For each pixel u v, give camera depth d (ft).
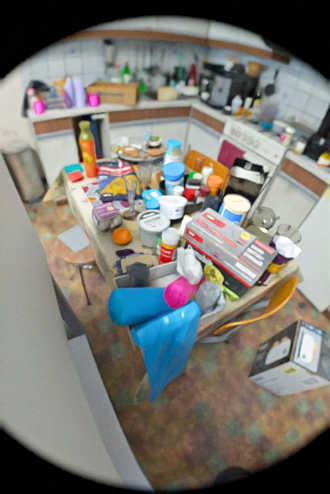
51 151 5.231
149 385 1.882
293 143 4.523
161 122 6.324
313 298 5.053
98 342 4.164
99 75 5.898
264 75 5.625
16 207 1.336
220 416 3.500
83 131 2.847
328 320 4.949
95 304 4.686
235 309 2.168
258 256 1.816
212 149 6.337
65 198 6.624
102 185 3.138
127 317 1.465
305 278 5.092
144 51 5.853
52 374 0.858
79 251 3.754
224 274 2.033
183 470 2.894
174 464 2.954
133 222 2.818
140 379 3.806
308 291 5.126
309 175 4.165
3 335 0.562
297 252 1.995
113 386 3.677
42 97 4.911
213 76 6.613
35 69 4.837
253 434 3.315
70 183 3.268
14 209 1.259
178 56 6.533
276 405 3.655
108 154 6.379
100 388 3.004
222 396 3.727
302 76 4.697
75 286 4.921
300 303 5.206
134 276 1.779
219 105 5.746
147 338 1.470
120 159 3.907
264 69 5.524
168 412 3.488
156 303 1.649
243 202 2.401
